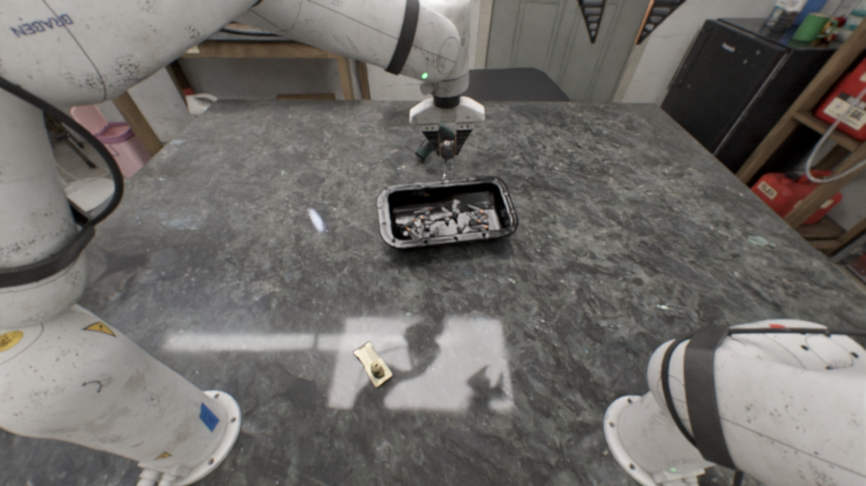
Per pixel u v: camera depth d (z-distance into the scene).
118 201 0.249
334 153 1.063
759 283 0.707
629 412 0.479
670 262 0.747
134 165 2.084
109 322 0.633
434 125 0.606
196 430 0.434
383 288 0.692
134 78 0.201
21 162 0.223
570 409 0.529
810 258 0.758
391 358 0.586
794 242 0.794
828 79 1.402
